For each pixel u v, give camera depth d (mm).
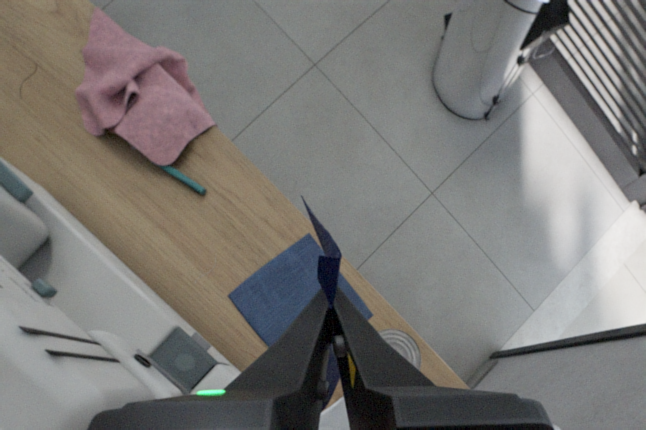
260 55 1125
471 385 1259
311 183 1188
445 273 1290
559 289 1370
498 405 56
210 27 1092
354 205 1217
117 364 266
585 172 1349
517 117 1286
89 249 374
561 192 1339
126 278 385
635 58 1347
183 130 440
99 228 447
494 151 1283
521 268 1337
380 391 64
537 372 948
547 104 1301
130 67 418
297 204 1186
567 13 854
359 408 87
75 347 233
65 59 422
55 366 202
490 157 1282
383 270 1252
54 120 427
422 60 1212
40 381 196
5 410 193
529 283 1347
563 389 782
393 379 78
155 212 457
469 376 1337
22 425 195
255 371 77
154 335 393
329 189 1199
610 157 1305
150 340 393
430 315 1293
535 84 1287
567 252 1363
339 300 107
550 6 836
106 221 448
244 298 483
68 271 373
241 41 1112
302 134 1169
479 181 1283
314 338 89
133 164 447
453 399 56
